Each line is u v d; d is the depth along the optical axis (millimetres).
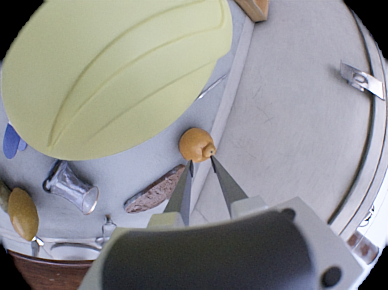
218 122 315
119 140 61
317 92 149
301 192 181
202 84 82
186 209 79
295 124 197
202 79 76
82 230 189
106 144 57
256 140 269
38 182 99
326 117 142
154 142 233
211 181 372
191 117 259
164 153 258
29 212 53
